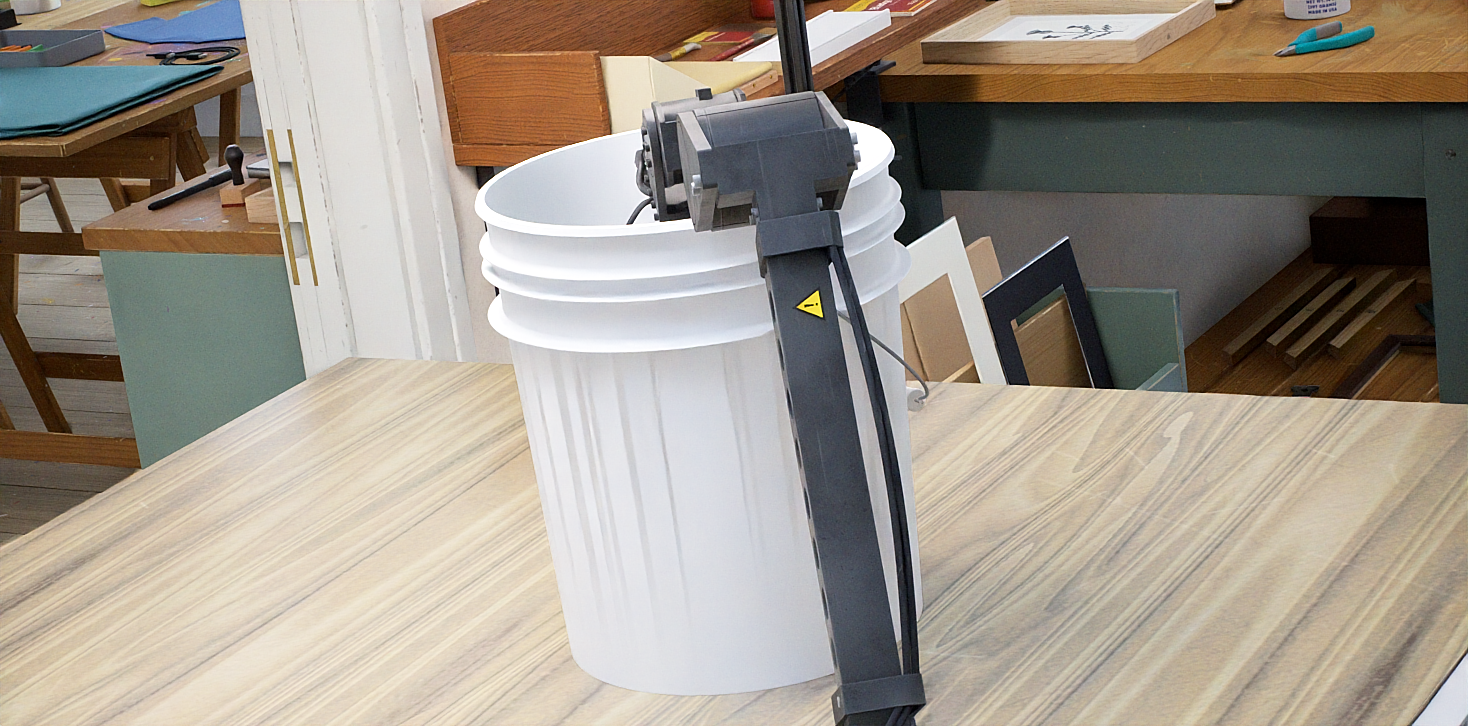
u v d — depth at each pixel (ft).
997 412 9.373
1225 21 13.700
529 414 7.745
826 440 5.658
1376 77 12.498
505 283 7.590
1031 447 9.046
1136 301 13.127
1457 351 12.839
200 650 8.395
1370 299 16.701
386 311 11.474
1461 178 12.598
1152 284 16.969
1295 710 7.161
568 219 8.127
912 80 13.530
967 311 12.344
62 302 23.649
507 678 7.939
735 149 5.737
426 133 11.363
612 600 7.697
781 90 11.755
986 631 7.823
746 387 7.414
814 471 5.647
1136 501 8.532
